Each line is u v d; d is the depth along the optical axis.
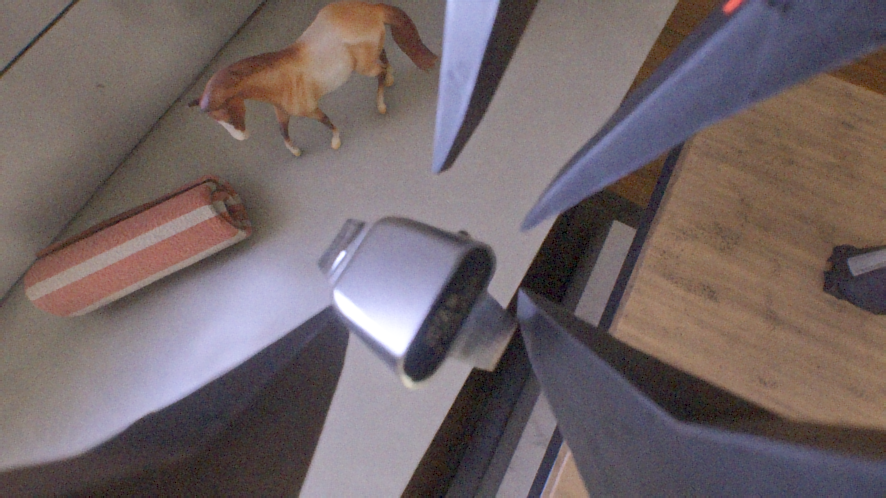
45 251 0.306
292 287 0.341
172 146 0.383
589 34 0.401
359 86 0.394
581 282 0.641
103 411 0.319
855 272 0.286
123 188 0.372
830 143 0.340
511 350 0.689
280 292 0.340
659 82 0.054
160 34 0.347
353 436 0.308
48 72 0.289
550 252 0.743
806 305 0.305
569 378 0.069
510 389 0.667
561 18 0.407
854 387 0.288
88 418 0.318
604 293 0.607
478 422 0.660
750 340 0.299
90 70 0.313
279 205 0.362
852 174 0.332
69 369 0.329
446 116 0.068
